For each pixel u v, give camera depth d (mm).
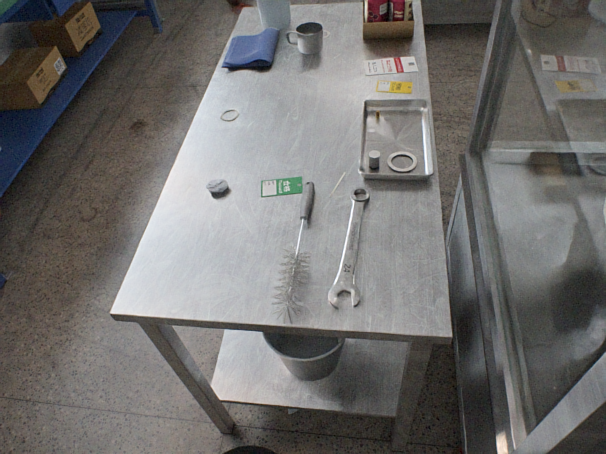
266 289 838
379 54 1310
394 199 947
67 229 2085
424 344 816
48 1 2174
